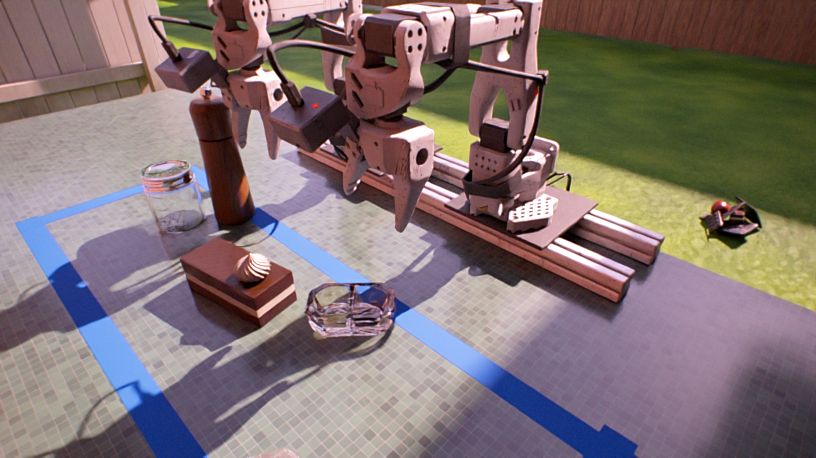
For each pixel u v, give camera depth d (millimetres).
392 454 350
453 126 3145
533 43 428
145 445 356
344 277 530
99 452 351
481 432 366
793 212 2182
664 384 405
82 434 364
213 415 379
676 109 3459
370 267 547
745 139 2958
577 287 516
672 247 1937
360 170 416
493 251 574
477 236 603
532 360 428
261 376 412
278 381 407
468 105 3528
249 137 893
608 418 377
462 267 547
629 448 354
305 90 342
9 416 377
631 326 465
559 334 456
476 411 382
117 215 646
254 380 408
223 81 487
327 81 642
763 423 373
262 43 464
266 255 567
